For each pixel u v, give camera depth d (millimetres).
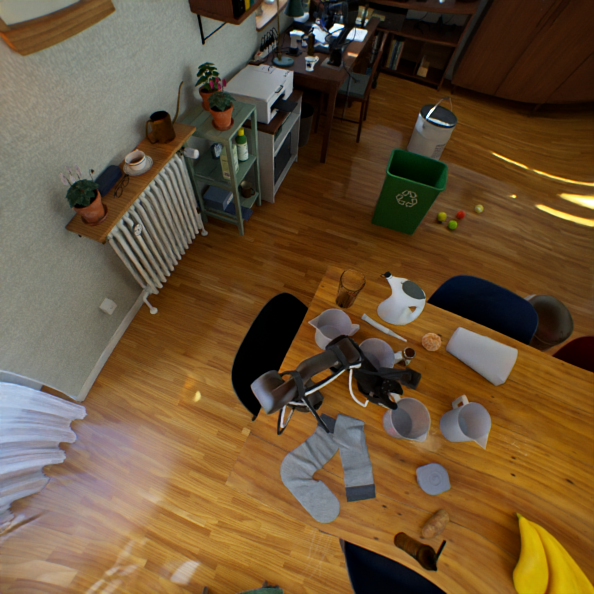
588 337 1236
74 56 1073
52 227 1207
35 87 1001
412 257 2342
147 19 1285
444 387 1144
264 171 2272
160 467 1636
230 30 1827
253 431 1046
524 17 2859
